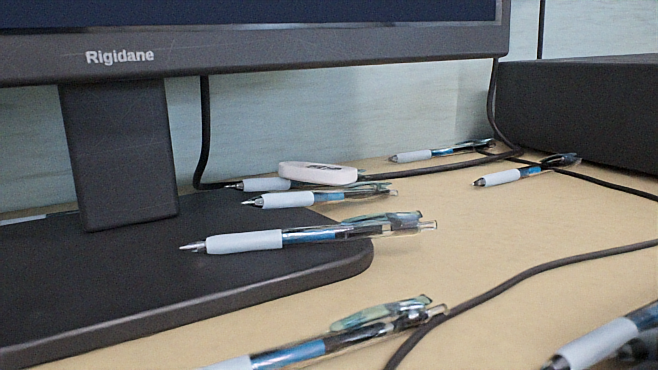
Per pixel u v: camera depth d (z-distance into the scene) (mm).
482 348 196
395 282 255
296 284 243
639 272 254
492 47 359
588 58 547
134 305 217
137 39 247
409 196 400
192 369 190
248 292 232
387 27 314
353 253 262
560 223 327
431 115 597
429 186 426
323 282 251
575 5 664
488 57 362
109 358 200
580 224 324
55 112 421
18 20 221
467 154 545
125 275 247
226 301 227
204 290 228
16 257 276
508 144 548
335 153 550
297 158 531
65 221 335
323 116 534
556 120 494
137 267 256
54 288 236
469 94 616
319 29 292
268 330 215
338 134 546
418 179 450
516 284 247
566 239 300
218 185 441
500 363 186
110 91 295
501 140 555
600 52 706
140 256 270
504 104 556
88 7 233
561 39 666
